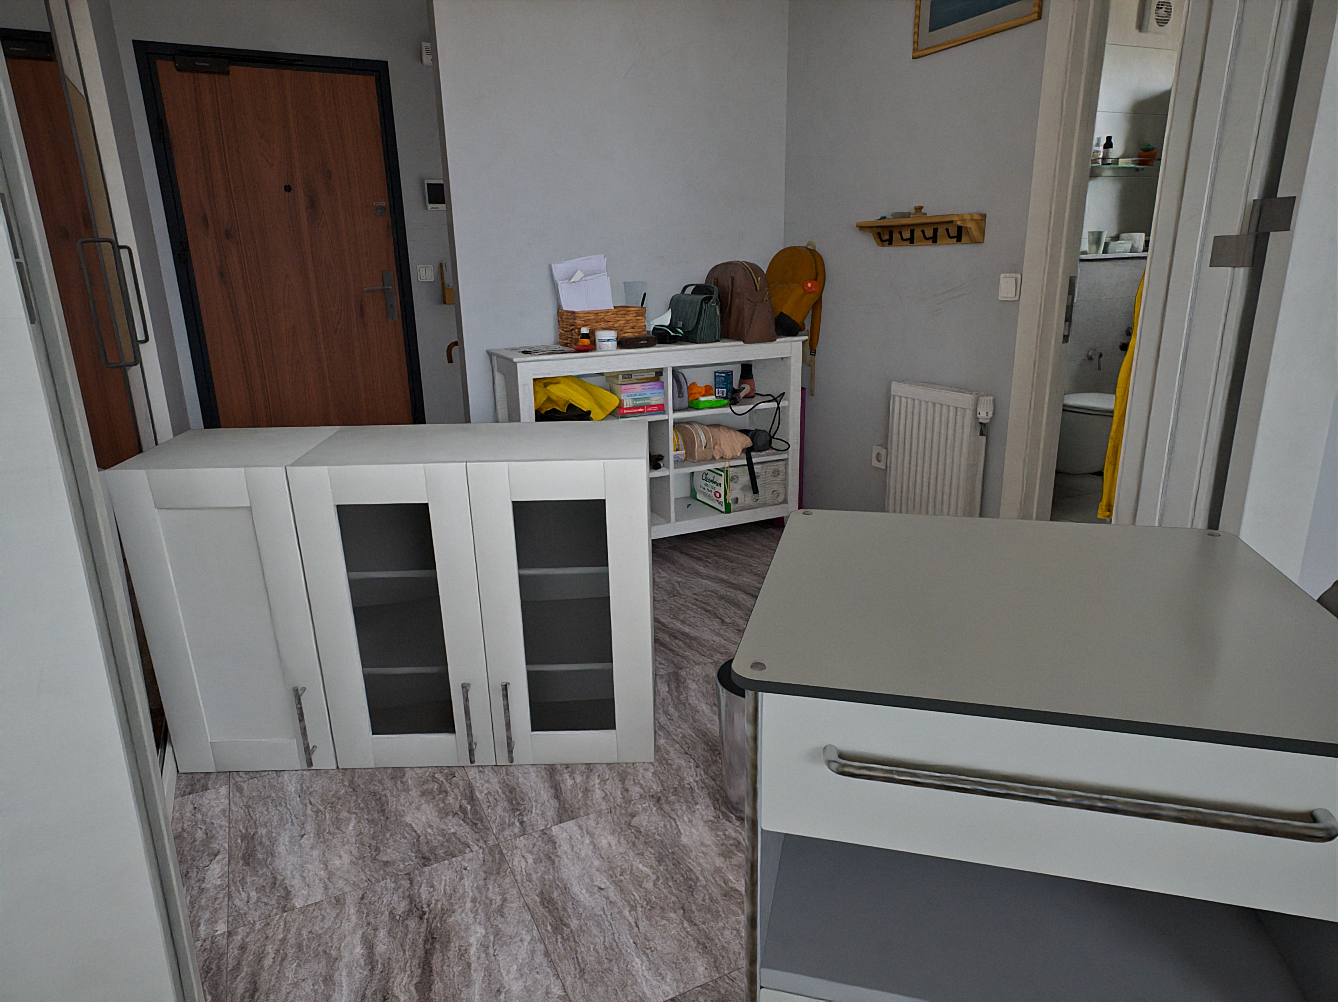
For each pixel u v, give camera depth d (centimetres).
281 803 193.2
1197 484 133.6
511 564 187.1
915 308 303.1
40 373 59.2
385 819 186.5
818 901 76.8
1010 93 256.0
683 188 343.4
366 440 199.2
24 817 63.8
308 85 399.3
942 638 66.3
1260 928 73.3
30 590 61.2
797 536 91.1
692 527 341.4
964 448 277.4
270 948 152.8
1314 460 125.8
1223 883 57.9
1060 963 69.9
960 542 88.0
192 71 376.9
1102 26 239.1
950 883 78.7
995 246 268.2
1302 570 133.0
